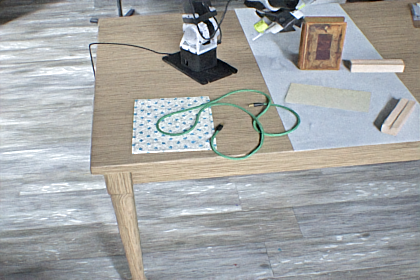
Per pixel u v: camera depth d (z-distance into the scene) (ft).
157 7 12.527
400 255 6.563
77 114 9.124
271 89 5.245
